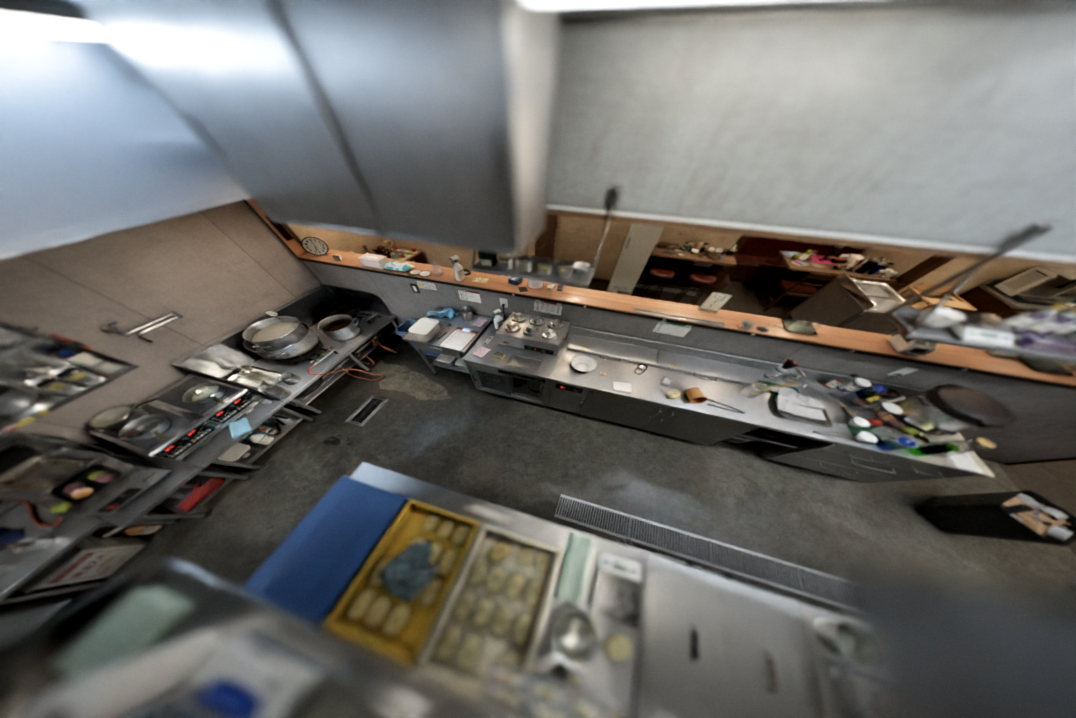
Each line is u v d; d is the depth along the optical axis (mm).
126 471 1547
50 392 1464
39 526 1525
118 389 1805
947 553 1853
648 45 895
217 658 591
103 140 1055
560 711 624
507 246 1007
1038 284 2652
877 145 948
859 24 762
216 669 580
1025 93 784
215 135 921
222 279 2095
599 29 894
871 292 3017
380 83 678
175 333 1961
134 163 1135
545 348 2093
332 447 2337
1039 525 1605
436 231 1037
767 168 1081
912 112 867
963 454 1609
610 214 1357
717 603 1122
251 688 562
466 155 770
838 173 1037
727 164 1104
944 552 1857
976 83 791
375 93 699
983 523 1740
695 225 1330
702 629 1066
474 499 1396
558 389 2141
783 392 1885
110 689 480
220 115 853
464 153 767
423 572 1131
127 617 652
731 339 1934
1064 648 206
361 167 891
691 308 1995
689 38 861
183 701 549
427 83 652
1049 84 762
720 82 922
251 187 1082
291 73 700
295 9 602
